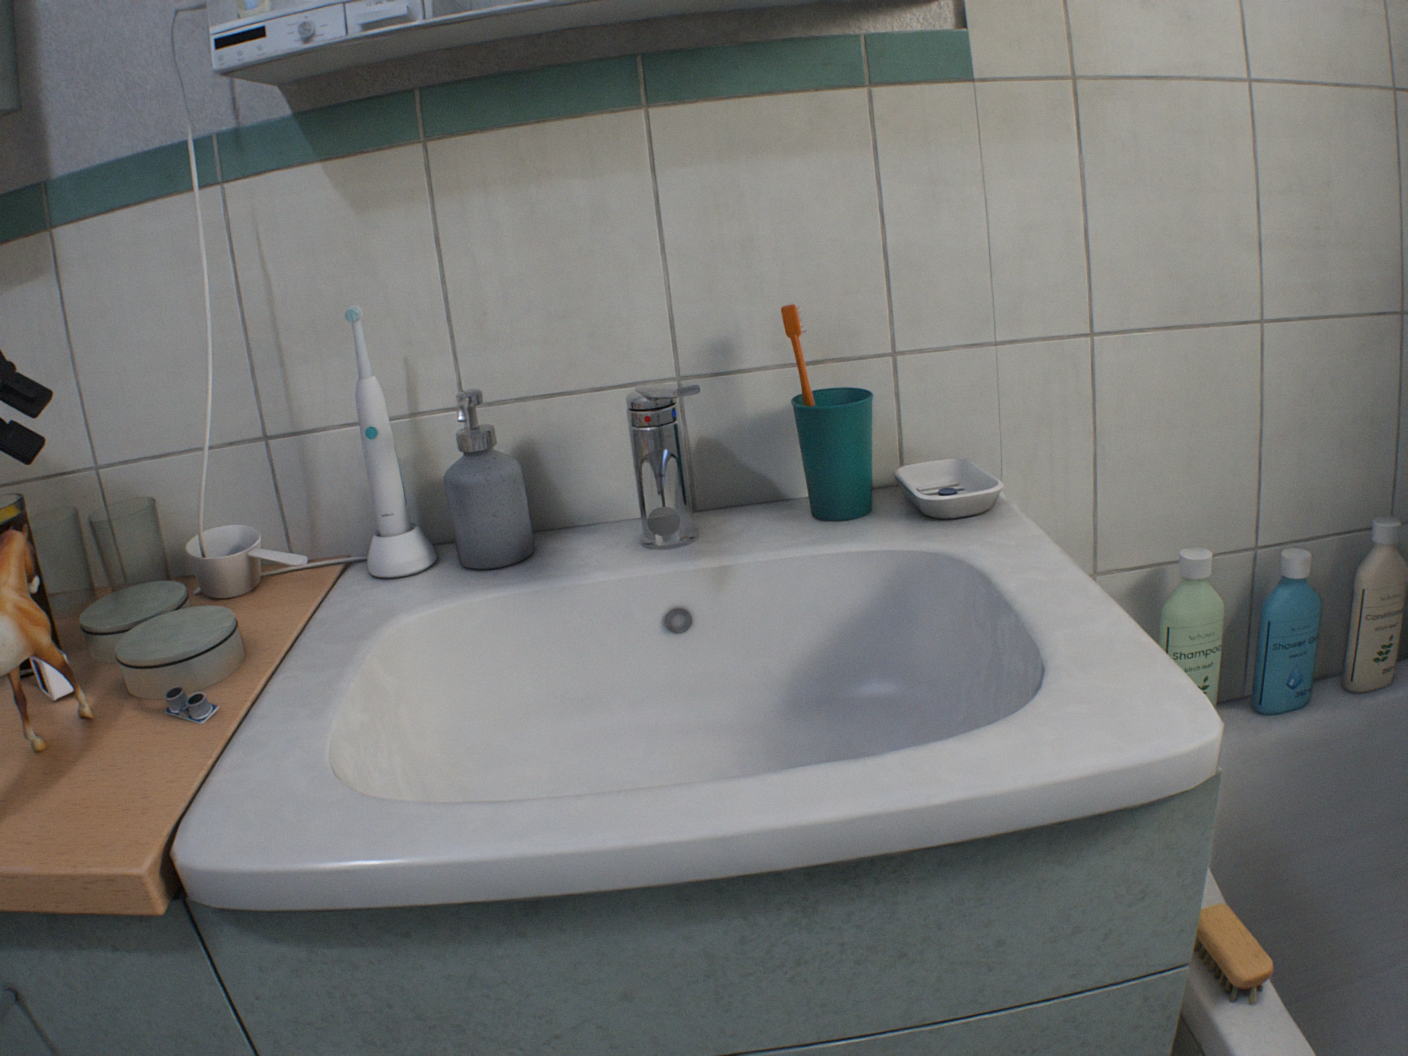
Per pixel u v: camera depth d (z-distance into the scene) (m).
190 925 0.569
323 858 0.535
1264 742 1.063
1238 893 1.087
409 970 0.584
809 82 0.912
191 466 0.987
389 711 0.801
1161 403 1.025
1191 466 1.048
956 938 0.598
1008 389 1.012
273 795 0.600
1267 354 1.015
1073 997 0.623
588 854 0.533
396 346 0.965
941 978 0.607
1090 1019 0.631
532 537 0.959
